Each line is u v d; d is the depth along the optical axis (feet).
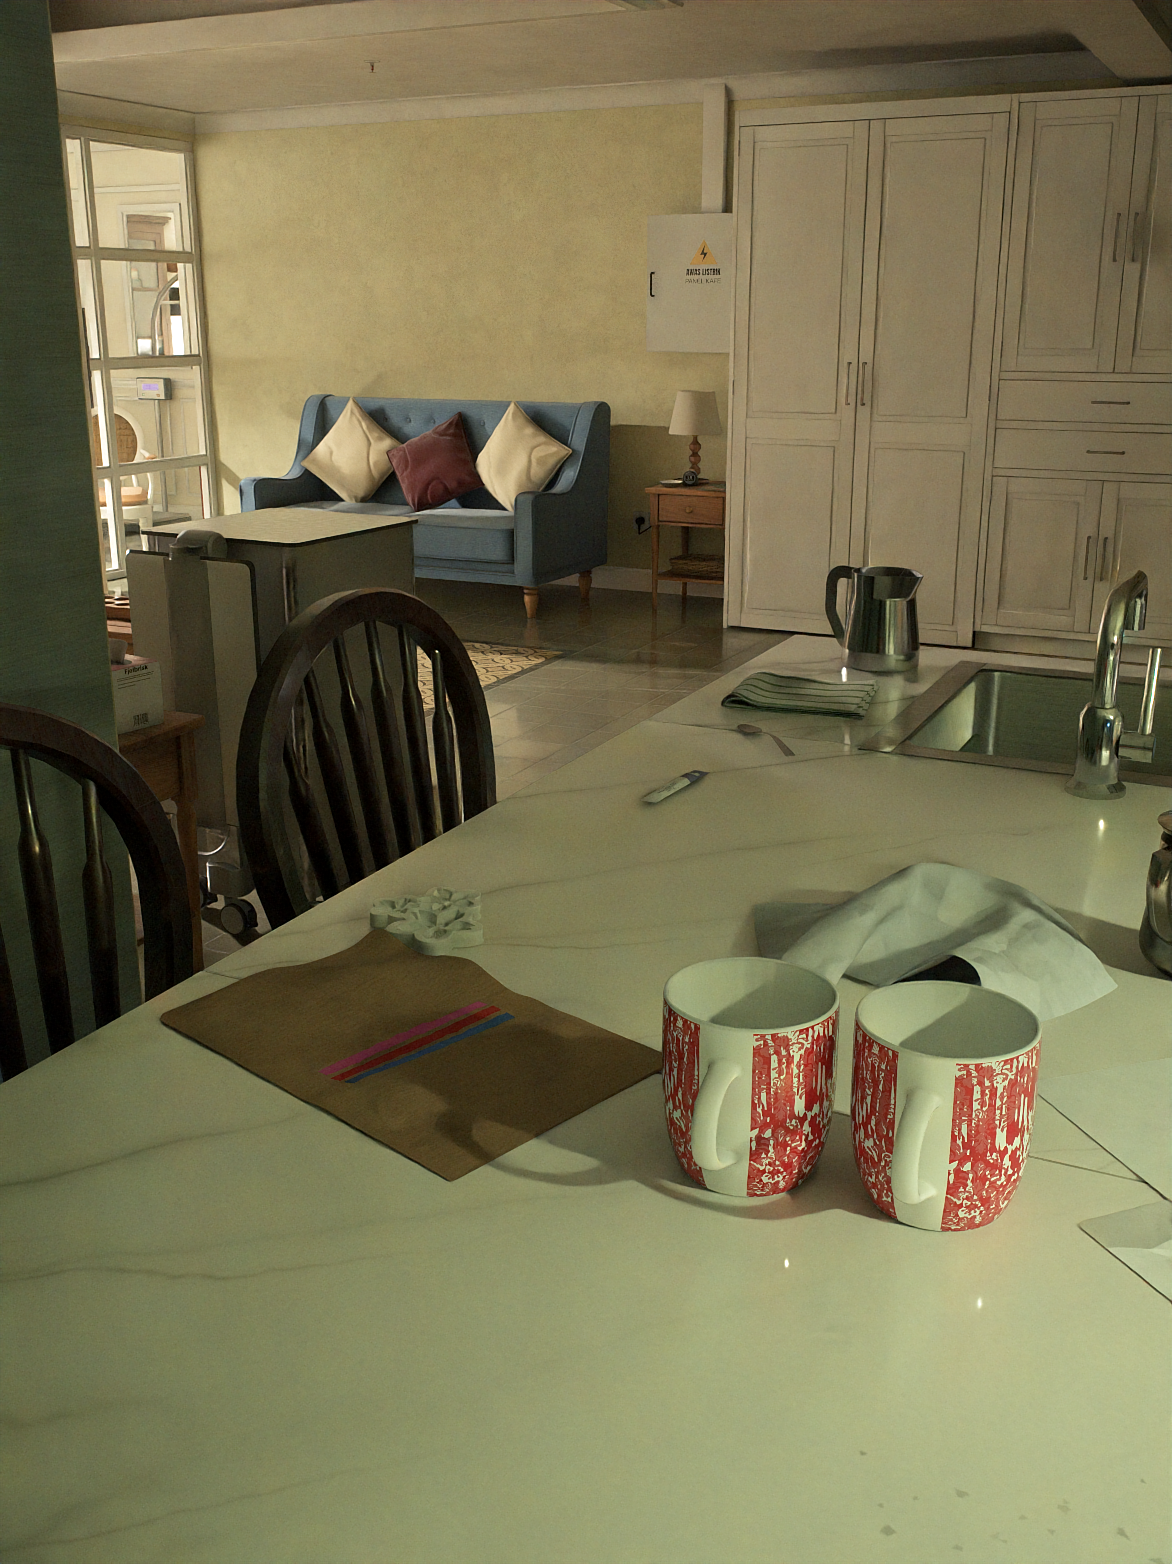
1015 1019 2.375
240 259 26.684
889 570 6.029
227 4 19.437
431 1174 2.458
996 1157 2.241
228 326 27.157
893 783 4.499
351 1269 2.214
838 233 19.900
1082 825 4.130
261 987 3.068
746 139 20.093
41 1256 2.245
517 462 23.460
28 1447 1.867
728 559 21.736
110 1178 2.448
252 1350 2.042
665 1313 2.116
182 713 10.008
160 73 21.756
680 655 20.262
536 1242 2.278
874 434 20.372
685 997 2.503
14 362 7.345
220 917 11.163
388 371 25.980
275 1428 1.899
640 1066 2.794
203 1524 1.748
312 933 3.414
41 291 7.440
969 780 4.528
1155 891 3.017
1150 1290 2.165
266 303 26.687
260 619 10.573
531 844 3.985
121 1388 1.970
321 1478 1.817
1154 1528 1.742
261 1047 2.847
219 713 10.532
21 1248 2.265
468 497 24.532
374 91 23.537
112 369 25.531
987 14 17.496
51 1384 1.977
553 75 21.965
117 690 9.432
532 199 24.045
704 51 19.958
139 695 9.572
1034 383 19.324
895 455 20.329
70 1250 2.260
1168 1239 2.281
